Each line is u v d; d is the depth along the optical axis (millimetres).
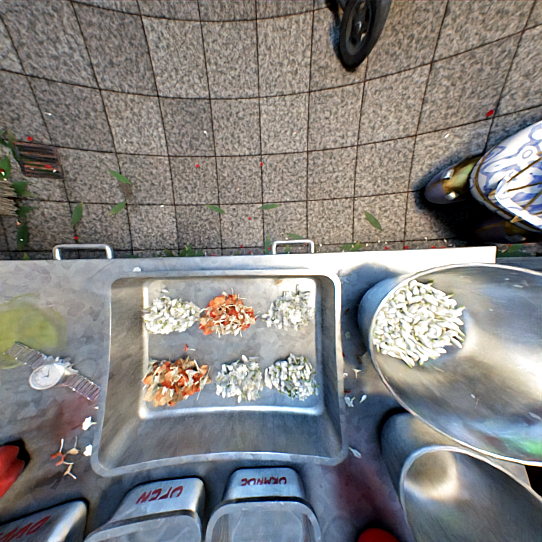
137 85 959
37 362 287
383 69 915
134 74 957
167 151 976
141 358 280
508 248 947
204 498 283
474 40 904
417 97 918
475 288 221
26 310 285
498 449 191
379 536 277
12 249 1033
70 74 969
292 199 963
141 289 273
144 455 251
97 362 288
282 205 967
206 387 285
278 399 281
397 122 925
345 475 285
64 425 294
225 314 256
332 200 956
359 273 265
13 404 294
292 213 968
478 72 909
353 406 277
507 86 910
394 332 252
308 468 287
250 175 963
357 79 920
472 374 232
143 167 982
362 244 965
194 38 937
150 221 1000
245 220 980
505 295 210
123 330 252
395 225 954
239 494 262
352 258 264
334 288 225
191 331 280
